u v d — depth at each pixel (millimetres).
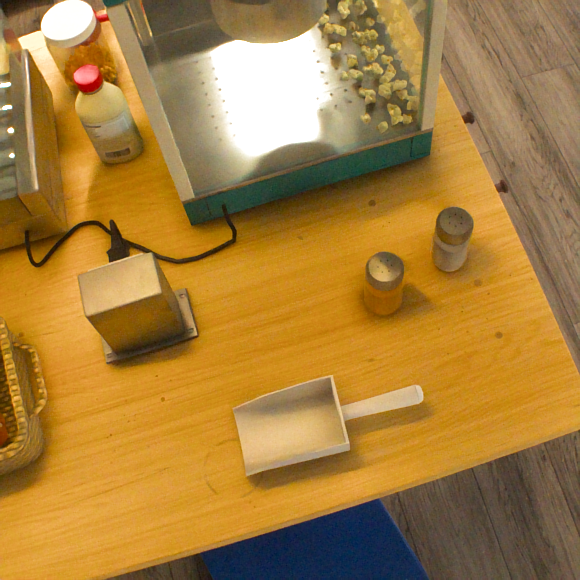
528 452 1830
